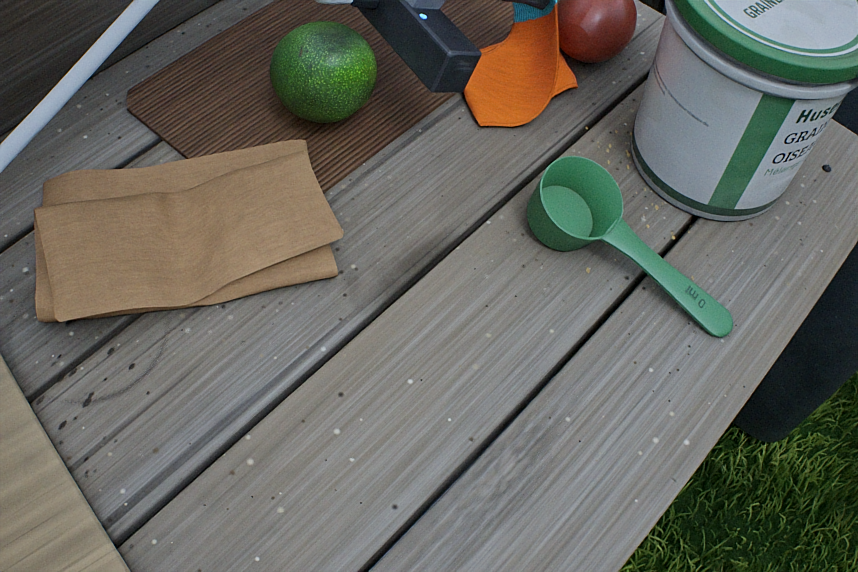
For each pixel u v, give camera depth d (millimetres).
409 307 535
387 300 541
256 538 448
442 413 498
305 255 534
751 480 1361
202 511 453
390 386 505
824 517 1346
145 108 606
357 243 560
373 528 457
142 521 454
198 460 470
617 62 679
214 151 588
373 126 612
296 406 492
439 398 503
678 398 516
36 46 564
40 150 582
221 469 467
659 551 1298
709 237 587
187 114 605
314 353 513
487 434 494
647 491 481
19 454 447
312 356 512
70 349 500
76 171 560
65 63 593
